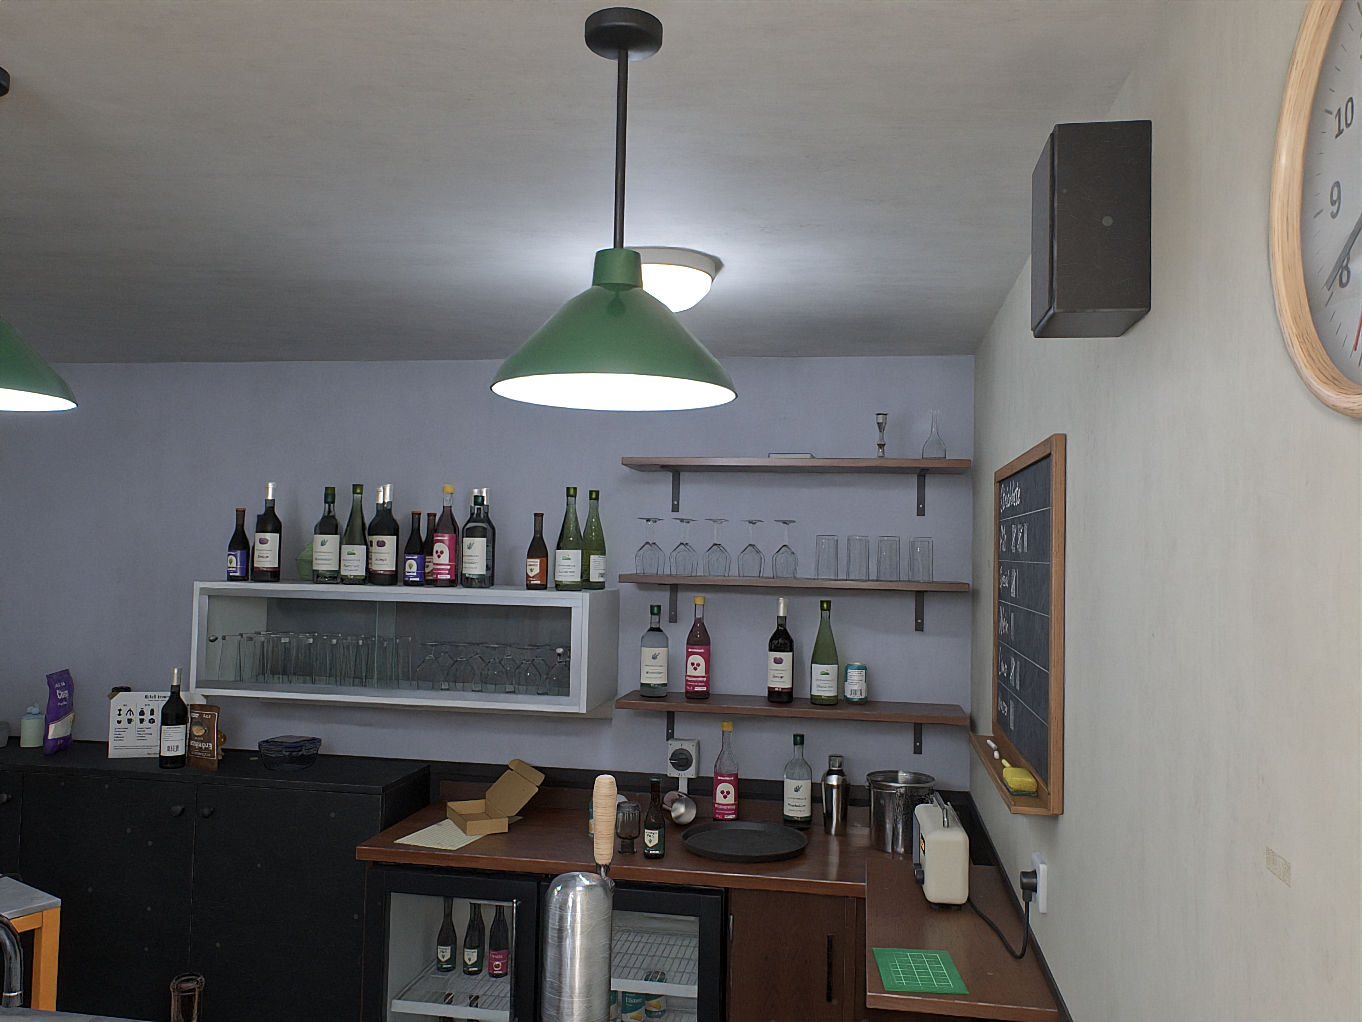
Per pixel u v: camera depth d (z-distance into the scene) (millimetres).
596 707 3275
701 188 1760
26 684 3631
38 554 3646
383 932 2781
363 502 3455
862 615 3173
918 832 2233
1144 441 1216
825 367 3224
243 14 1214
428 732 3383
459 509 3399
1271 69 847
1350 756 693
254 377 3540
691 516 3273
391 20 1220
